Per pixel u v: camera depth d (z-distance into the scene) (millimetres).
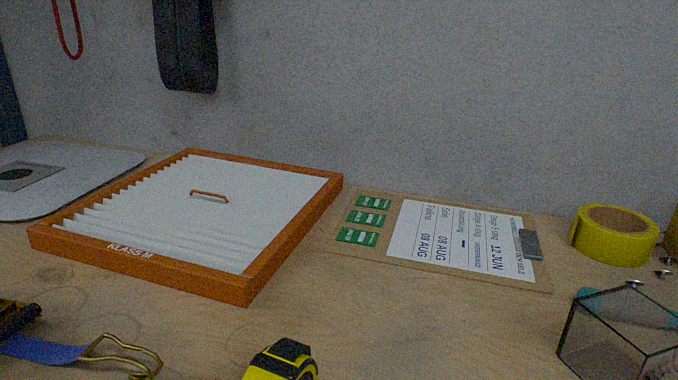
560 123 698
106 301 516
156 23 725
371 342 473
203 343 462
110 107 952
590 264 626
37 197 709
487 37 679
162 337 468
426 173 798
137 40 865
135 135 963
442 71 719
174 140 937
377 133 795
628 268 620
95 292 530
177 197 709
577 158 711
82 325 479
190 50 726
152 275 543
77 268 571
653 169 684
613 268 619
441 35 697
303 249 632
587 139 695
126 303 514
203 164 847
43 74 971
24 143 934
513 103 706
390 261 606
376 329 491
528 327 503
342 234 663
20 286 534
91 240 571
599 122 680
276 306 519
